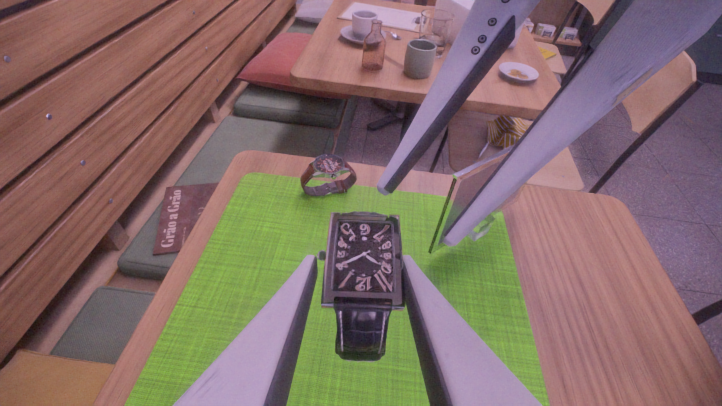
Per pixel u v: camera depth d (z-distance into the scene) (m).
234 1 1.236
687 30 0.121
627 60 0.126
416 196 0.519
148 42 0.817
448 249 0.454
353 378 0.336
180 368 0.330
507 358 0.360
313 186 0.517
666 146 2.091
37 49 0.574
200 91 1.029
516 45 0.979
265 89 1.288
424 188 0.534
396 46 0.908
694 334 0.397
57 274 0.624
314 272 0.149
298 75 0.757
